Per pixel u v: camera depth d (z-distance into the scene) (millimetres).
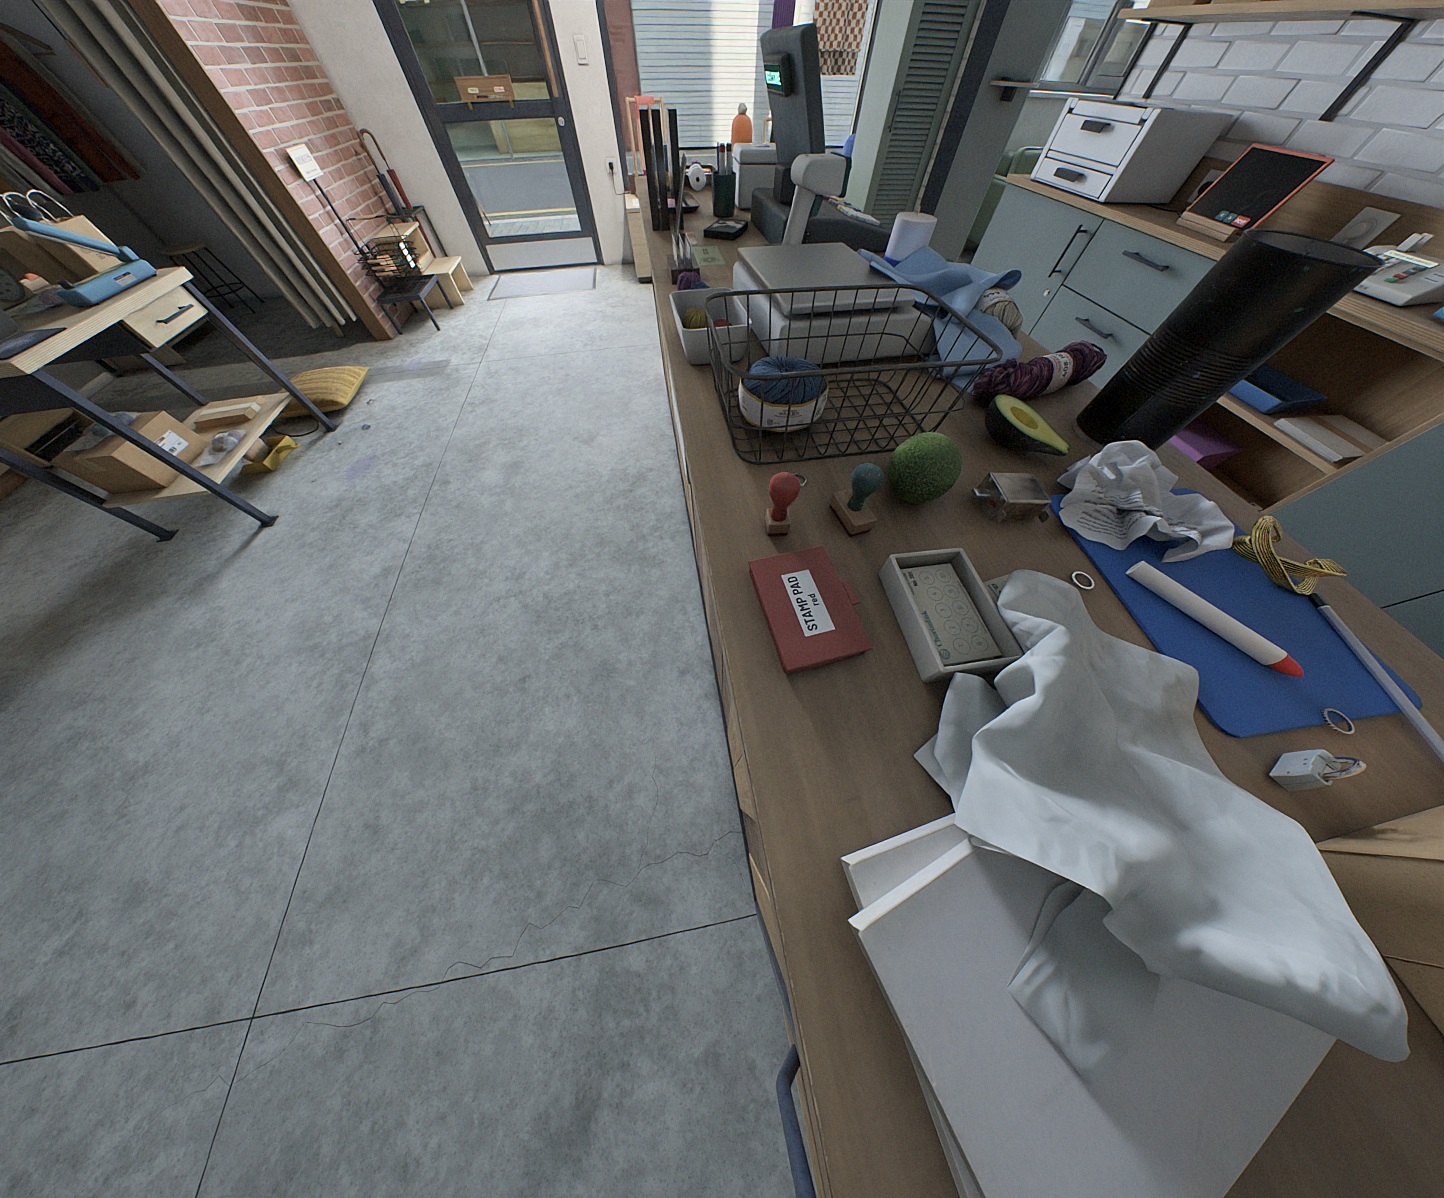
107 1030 718
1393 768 239
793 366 399
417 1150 649
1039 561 340
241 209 1797
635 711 1123
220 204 1771
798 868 214
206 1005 746
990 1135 140
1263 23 977
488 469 1724
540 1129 669
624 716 1114
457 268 2842
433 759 1038
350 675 1170
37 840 899
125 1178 614
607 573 1400
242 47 1641
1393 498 768
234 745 1044
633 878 896
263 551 1451
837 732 257
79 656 1190
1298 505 906
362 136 2323
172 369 2309
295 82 1918
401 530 1515
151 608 1299
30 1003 734
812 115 632
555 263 3206
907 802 233
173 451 1383
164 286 1241
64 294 1058
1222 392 349
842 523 359
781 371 393
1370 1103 158
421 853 914
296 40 1945
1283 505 943
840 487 391
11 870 862
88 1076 681
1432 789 232
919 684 276
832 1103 163
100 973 766
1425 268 737
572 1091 698
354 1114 671
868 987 185
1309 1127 154
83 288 1073
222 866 884
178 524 1534
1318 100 919
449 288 2700
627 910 861
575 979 791
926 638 265
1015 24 1820
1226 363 326
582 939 830
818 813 230
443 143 2483
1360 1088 160
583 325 2574
